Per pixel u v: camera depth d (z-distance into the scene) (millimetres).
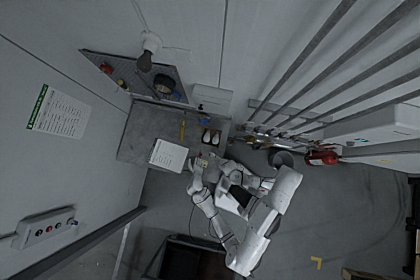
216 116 1318
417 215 1922
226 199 1739
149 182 2140
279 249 1999
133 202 1848
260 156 2186
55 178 830
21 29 565
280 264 1971
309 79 635
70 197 950
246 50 560
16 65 576
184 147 1305
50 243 872
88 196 1102
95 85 963
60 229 853
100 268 1975
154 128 1331
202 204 970
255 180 980
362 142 905
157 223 2058
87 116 950
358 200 2085
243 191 1275
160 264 1784
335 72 563
